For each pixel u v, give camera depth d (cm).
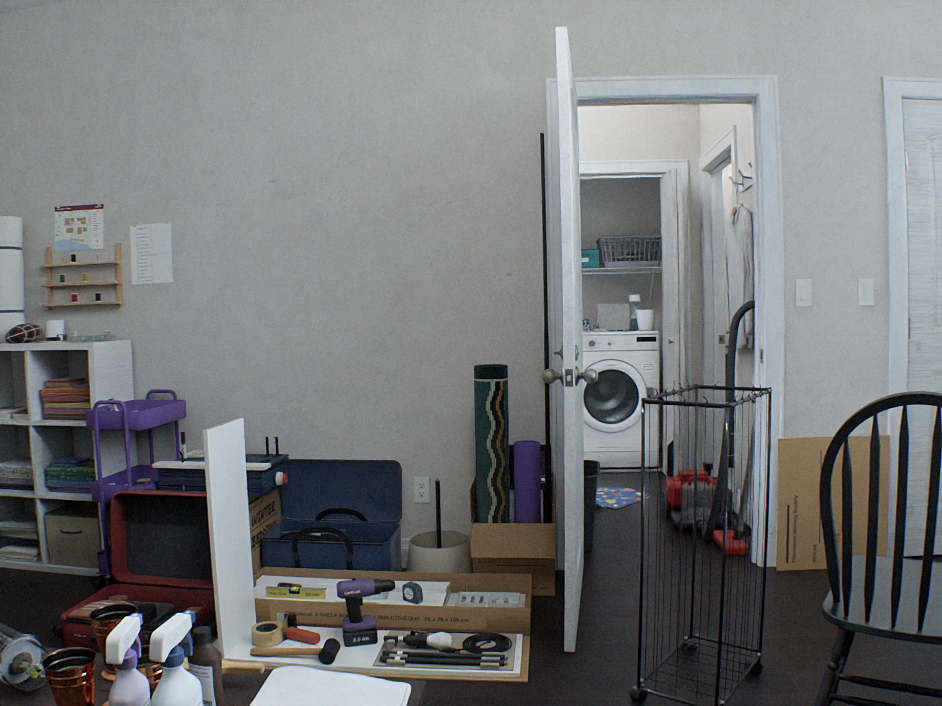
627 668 218.0
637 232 569.5
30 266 329.5
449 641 228.4
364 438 316.5
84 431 328.0
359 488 316.2
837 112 288.9
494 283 307.4
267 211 315.8
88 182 324.2
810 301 293.7
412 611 248.8
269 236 316.3
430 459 314.0
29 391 298.5
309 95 311.4
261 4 311.5
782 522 294.4
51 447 312.3
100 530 297.9
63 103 323.7
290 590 261.3
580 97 299.3
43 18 322.9
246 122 314.8
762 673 208.4
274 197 315.2
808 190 292.0
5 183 328.9
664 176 458.4
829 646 221.9
